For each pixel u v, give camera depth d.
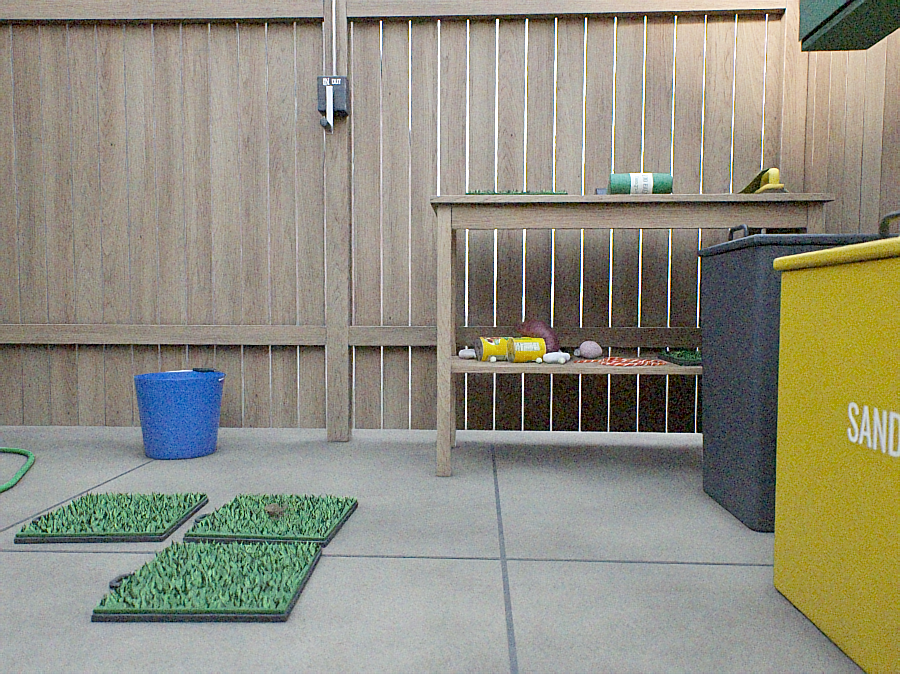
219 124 2.551
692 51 2.461
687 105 2.471
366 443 2.519
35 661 0.973
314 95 2.529
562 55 2.482
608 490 1.882
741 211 1.953
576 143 2.495
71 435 2.667
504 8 2.440
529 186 2.510
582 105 2.487
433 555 1.382
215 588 1.156
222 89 2.544
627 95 2.478
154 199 2.576
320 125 2.534
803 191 2.433
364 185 2.538
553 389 2.544
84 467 2.137
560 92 2.489
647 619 1.104
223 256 2.575
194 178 2.565
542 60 2.486
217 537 1.448
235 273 2.576
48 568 1.315
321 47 2.519
